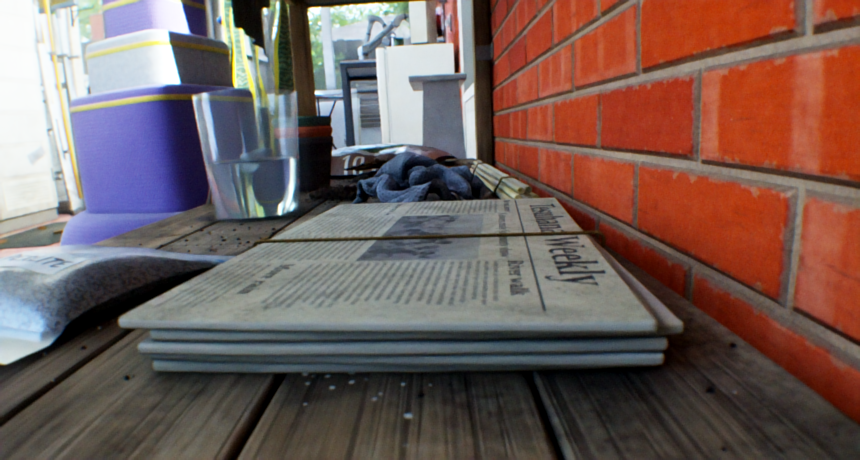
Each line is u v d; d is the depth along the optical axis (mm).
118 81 1058
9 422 158
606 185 522
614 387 170
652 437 141
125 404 172
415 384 180
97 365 204
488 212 379
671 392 164
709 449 133
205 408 169
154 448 146
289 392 179
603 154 537
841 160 203
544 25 756
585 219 603
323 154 836
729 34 282
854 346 202
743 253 285
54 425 157
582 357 174
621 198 482
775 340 256
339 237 315
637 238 453
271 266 252
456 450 141
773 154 251
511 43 1086
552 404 163
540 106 822
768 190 258
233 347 184
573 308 173
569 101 646
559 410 159
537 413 158
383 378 186
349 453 142
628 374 179
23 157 2196
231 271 246
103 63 1061
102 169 1077
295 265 251
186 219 601
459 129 1613
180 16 1105
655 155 407
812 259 226
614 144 493
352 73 4280
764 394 157
